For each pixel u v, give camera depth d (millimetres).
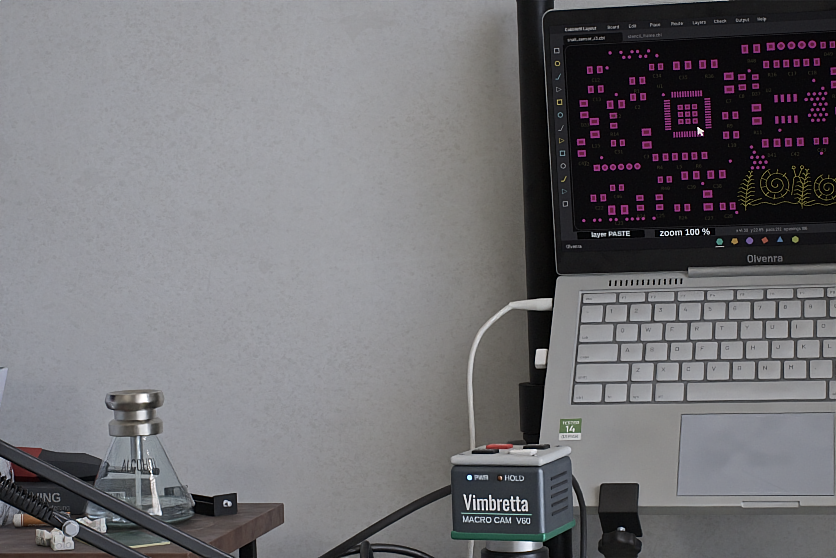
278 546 1784
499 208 1746
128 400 1619
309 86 1764
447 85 1748
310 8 1761
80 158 1794
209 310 1784
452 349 1757
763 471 1481
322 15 1760
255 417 1782
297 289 1773
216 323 1784
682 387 1540
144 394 1622
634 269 1612
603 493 1488
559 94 1600
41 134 1798
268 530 1681
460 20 1744
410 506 1493
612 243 1612
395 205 1758
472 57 1744
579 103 1598
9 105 1801
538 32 1669
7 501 1230
